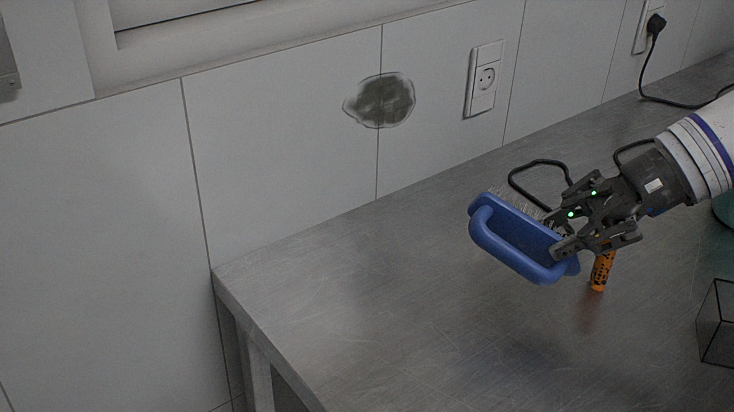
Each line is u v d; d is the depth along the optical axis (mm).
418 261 973
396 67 979
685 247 1011
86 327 868
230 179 894
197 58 798
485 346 843
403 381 796
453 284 935
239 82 827
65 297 826
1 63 631
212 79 802
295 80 878
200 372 1047
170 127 799
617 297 919
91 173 765
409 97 1025
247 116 860
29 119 691
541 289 930
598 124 1318
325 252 985
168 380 1012
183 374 1025
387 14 945
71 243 794
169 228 872
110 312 880
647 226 1052
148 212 840
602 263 902
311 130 939
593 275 925
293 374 813
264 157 911
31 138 702
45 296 807
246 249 976
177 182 844
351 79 937
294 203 990
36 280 789
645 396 783
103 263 836
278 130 903
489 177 1156
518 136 1264
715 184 746
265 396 1066
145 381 983
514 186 1131
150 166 808
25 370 842
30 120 692
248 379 1038
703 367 820
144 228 848
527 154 1220
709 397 782
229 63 806
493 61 1096
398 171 1099
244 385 1071
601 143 1258
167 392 1023
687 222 1062
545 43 1172
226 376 1090
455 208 1081
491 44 1071
